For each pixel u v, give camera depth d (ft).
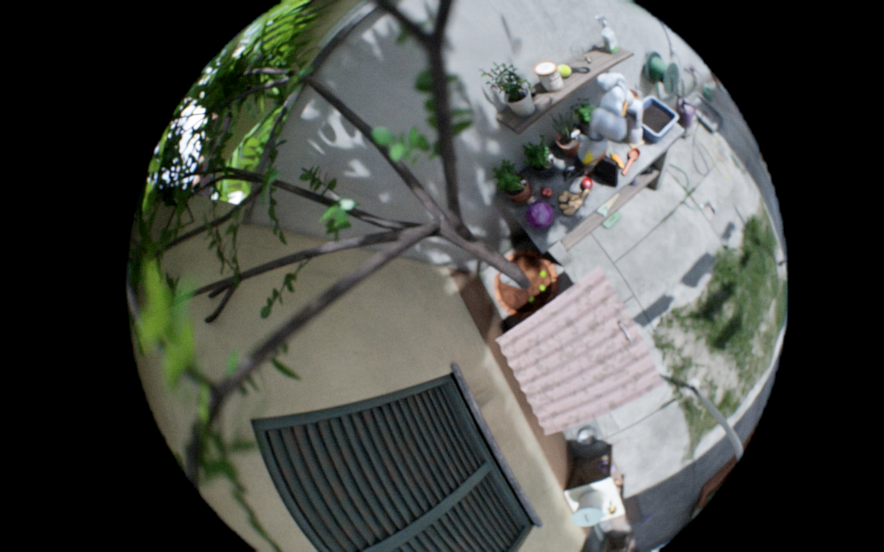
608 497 2.899
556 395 4.165
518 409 4.805
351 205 2.090
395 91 2.048
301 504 1.108
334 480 1.621
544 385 4.375
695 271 3.774
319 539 0.893
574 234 5.115
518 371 4.788
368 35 1.218
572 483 3.890
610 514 2.547
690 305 3.827
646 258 4.774
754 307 1.996
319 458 1.679
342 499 1.492
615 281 5.305
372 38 1.276
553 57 2.062
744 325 2.311
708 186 3.244
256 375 1.613
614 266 5.348
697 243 3.723
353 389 2.479
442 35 0.556
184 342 0.346
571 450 5.236
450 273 6.396
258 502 0.690
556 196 3.845
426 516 1.900
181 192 0.616
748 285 2.251
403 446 2.581
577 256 6.022
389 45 1.446
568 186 3.706
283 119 1.462
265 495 0.826
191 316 1.173
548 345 4.325
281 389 1.768
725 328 2.888
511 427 4.198
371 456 2.152
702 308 3.523
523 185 3.793
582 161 1.908
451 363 4.199
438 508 2.095
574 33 1.570
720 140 2.301
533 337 4.577
